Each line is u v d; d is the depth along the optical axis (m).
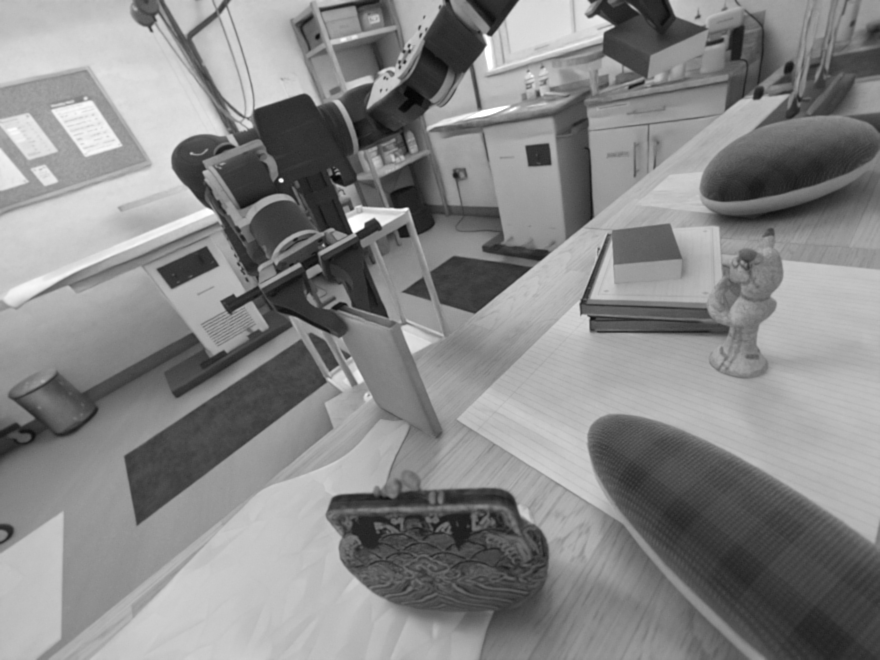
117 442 2.174
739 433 0.311
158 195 2.424
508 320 0.533
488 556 0.220
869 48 1.208
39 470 2.160
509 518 0.211
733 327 0.344
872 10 1.455
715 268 0.431
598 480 0.281
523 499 0.317
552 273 0.605
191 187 0.632
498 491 0.212
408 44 0.540
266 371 2.344
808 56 0.737
